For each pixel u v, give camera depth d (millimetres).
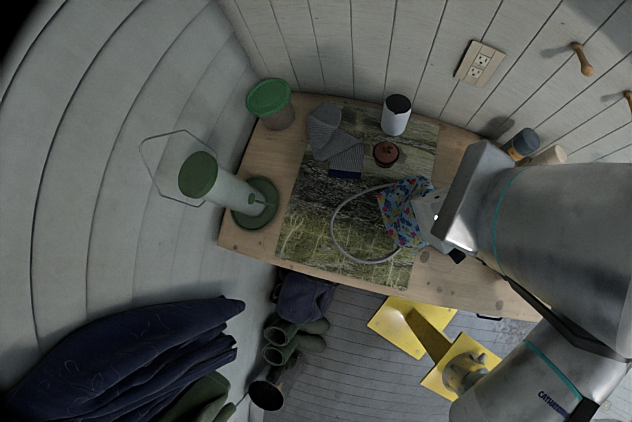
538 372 107
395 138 570
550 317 112
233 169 590
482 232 163
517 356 135
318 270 544
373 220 551
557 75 264
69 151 118
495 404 115
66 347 107
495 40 266
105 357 168
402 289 538
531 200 110
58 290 121
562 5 125
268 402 969
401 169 562
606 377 70
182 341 345
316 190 558
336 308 1416
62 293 128
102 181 199
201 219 499
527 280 118
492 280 542
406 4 254
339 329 1404
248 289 883
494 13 212
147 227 326
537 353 118
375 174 561
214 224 568
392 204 549
